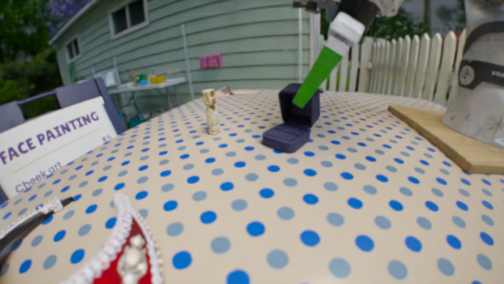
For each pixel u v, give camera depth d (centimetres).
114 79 255.0
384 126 28.9
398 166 17.3
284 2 151.2
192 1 178.6
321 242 10.7
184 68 222.4
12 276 5.5
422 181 14.1
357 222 11.7
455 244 7.1
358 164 18.9
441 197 11.5
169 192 16.9
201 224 13.1
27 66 304.7
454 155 15.7
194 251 10.8
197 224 13.1
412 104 44.1
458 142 17.2
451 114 22.1
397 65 101.0
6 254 6.8
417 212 10.9
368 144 23.1
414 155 18.8
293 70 180.5
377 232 10.4
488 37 11.9
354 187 15.4
